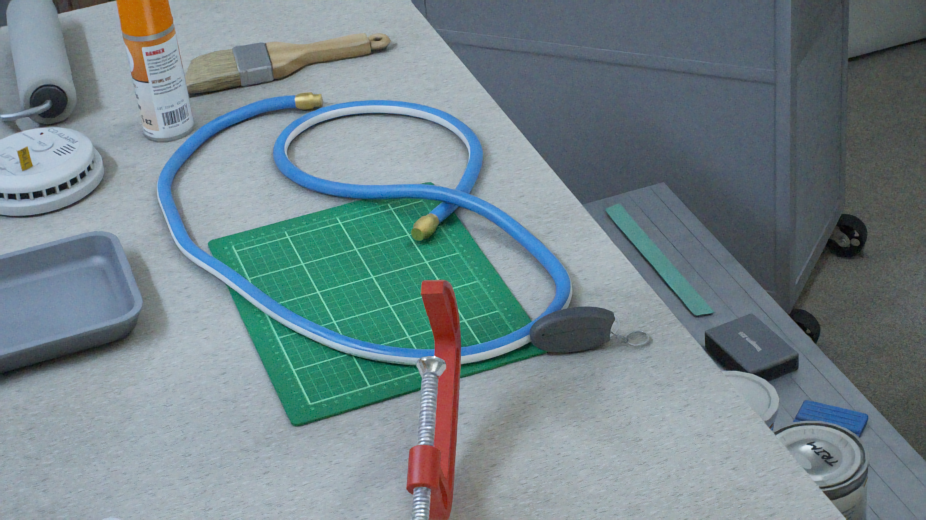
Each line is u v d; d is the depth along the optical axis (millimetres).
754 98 2722
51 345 1520
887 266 3133
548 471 1355
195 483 1382
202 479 1385
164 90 1809
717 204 2855
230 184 1755
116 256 1619
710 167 2823
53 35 1960
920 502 1896
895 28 3752
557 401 1425
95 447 1431
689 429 1381
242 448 1412
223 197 1736
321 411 1437
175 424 1446
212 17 2076
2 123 1906
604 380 1441
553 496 1331
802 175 2844
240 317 1563
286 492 1363
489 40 2869
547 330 1460
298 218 1685
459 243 1623
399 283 1579
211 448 1416
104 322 1526
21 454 1432
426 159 1760
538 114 2909
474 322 1519
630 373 1446
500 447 1384
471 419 1416
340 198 1714
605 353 1471
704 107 2769
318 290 1582
